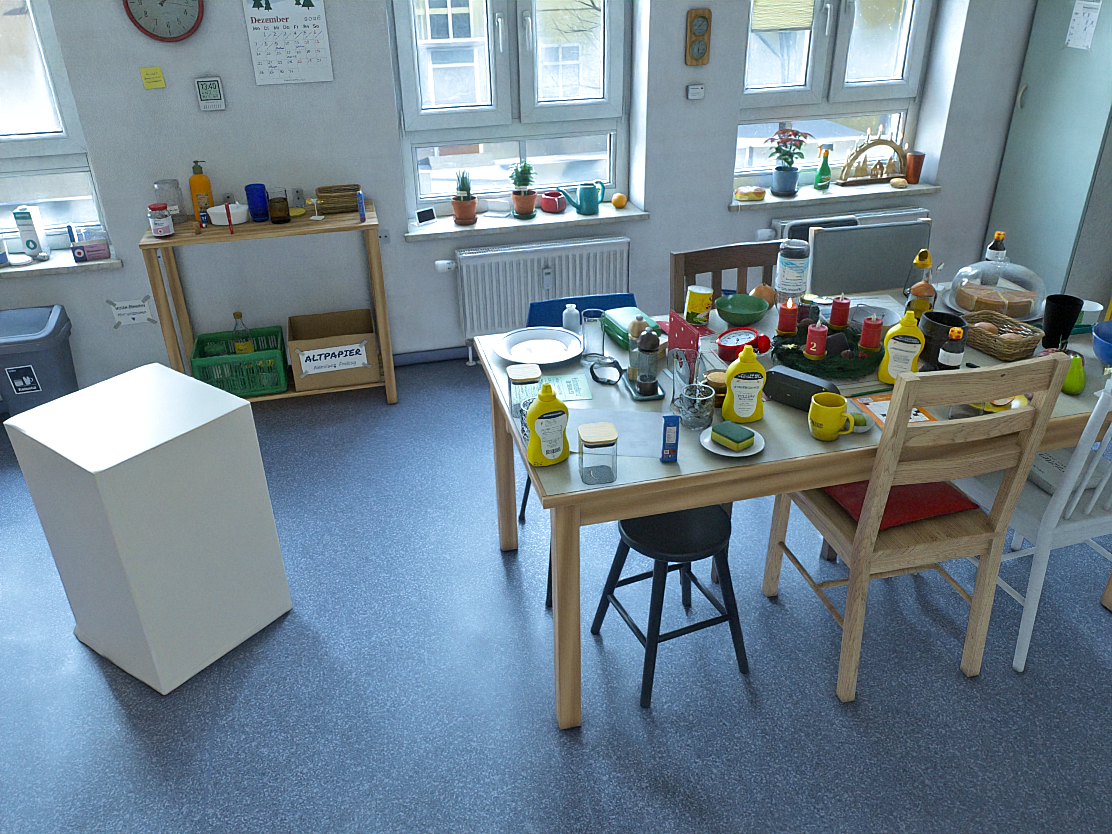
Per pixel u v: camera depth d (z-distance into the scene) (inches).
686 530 88.51
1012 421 78.67
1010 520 92.04
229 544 95.33
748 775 83.63
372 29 138.62
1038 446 81.07
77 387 147.75
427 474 131.92
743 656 94.16
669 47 150.86
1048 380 76.89
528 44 150.75
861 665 95.81
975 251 185.40
